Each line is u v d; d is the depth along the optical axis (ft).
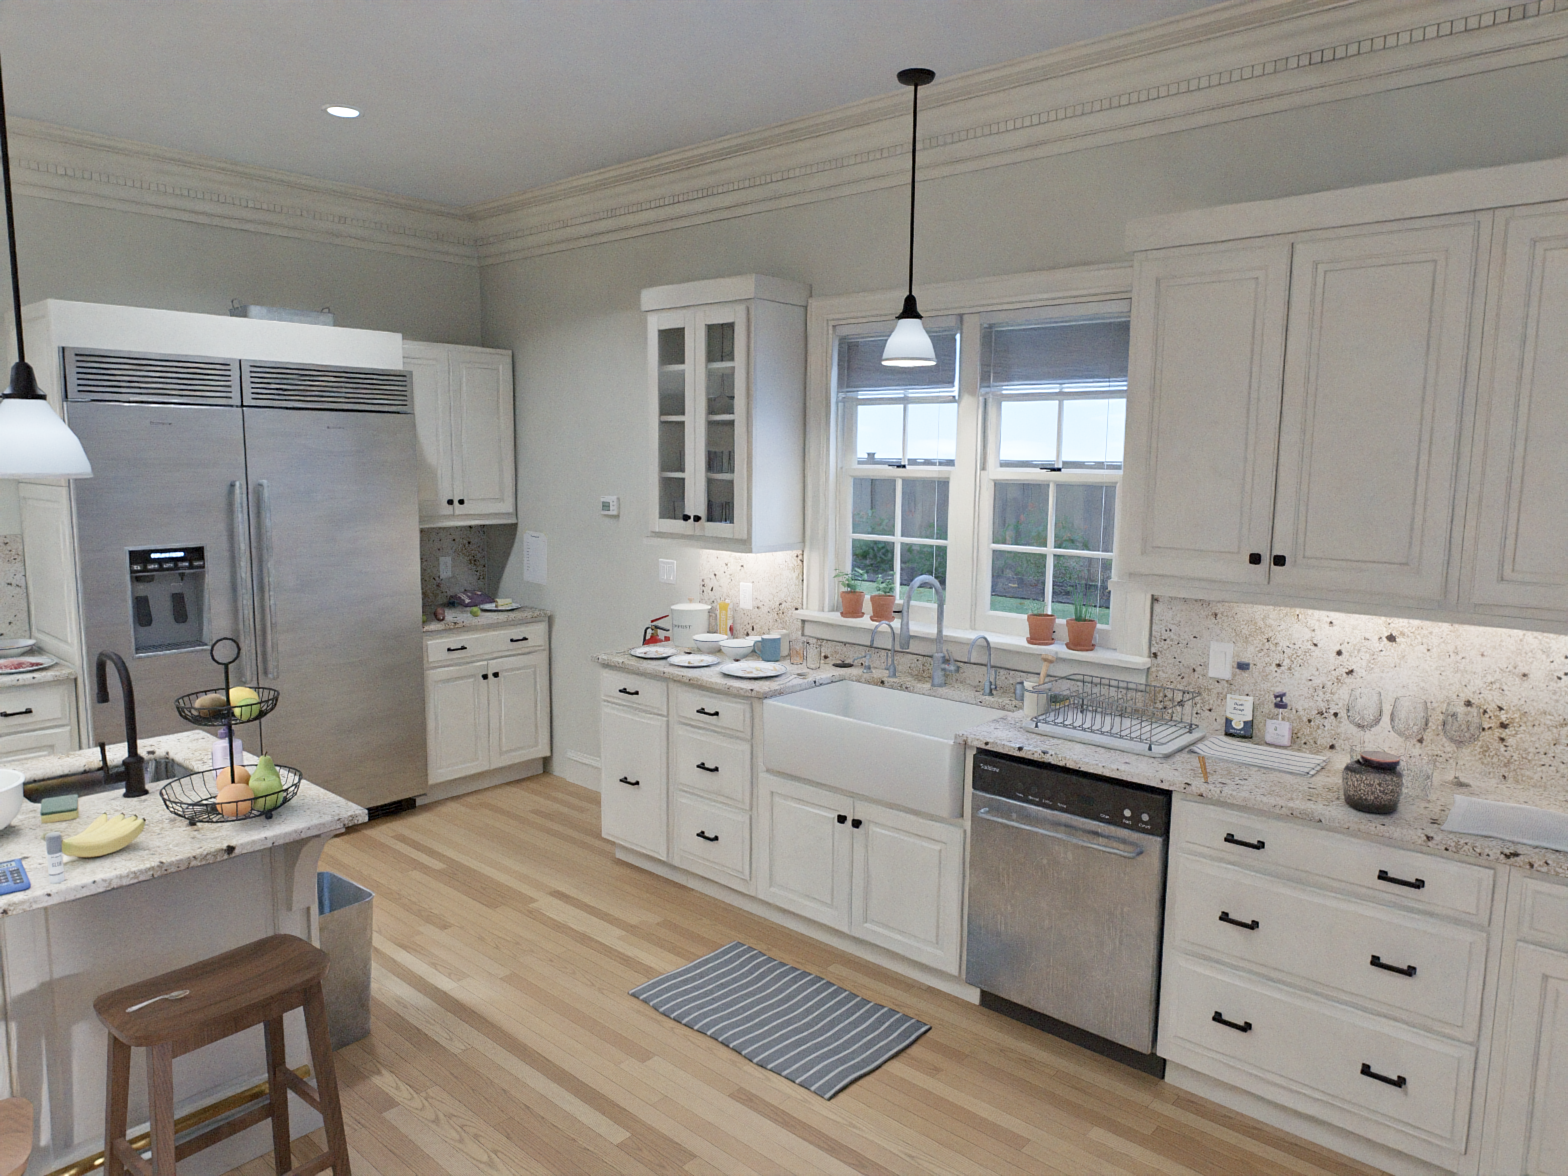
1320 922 8.483
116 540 13.112
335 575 15.246
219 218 15.700
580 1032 10.545
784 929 12.872
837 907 11.954
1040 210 11.725
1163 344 9.833
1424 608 8.661
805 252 14.003
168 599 13.983
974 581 12.874
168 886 7.969
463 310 18.894
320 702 15.256
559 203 16.823
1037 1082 9.791
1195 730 10.652
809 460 14.201
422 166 15.159
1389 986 8.185
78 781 9.264
